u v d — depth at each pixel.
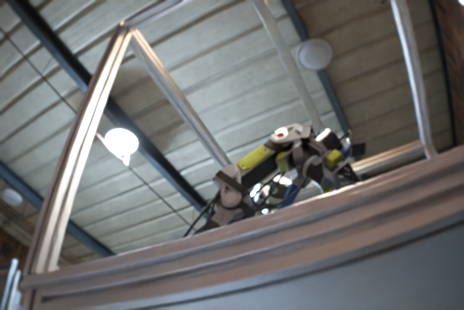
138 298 0.437
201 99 3.792
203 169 4.494
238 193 0.850
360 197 0.379
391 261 0.478
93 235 5.495
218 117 3.957
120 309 0.457
